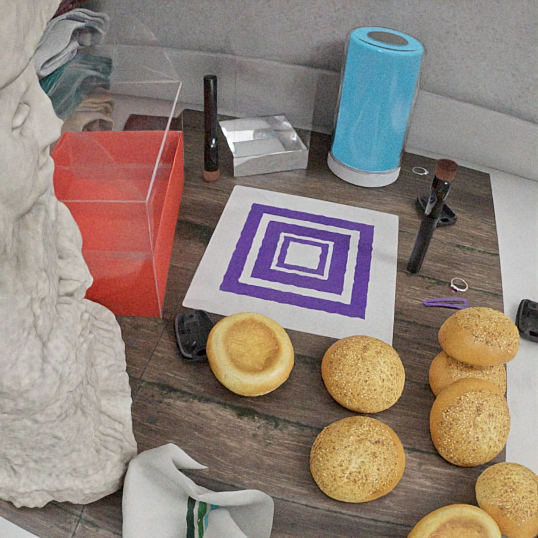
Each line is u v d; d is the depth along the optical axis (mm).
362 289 525
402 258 565
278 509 358
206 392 428
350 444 364
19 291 218
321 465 361
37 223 252
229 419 412
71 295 299
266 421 413
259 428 408
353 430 374
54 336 257
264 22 692
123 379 399
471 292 535
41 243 244
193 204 604
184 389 428
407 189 660
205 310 491
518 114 679
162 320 479
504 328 406
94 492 327
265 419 414
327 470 356
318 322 491
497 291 539
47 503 337
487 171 718
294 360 459
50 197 287
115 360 408
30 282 225
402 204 636
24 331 227
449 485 377
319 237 577
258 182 644
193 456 385
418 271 548
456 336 412
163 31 736
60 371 254
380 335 484
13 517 322
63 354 255
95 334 398
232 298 504
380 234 589
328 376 425
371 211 618
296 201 620
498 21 593
